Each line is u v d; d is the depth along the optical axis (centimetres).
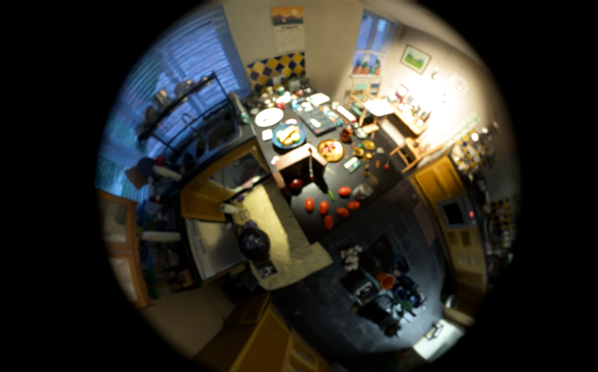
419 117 122.0
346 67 105.8
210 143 89.4
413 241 131.2
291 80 94.1
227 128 99.6
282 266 127.8
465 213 71.4
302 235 141.5
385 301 100.0
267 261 130.1
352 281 119.3
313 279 122.6
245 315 71.1
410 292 84.3
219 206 132.5
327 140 78.5
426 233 132.3
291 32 48.6
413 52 59.7
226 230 122.0
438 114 92.9
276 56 67.7
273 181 166.4
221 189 116.9
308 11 30.6
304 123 85.1
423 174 130.8
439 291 86.1
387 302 99.6
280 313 102.7
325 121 79.6
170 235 46.4
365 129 157.5
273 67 77.5
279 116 88.3
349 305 105.9
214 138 97.3
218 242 96.7
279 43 55.9
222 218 126.2
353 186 68.2
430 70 60.5
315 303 109.6
